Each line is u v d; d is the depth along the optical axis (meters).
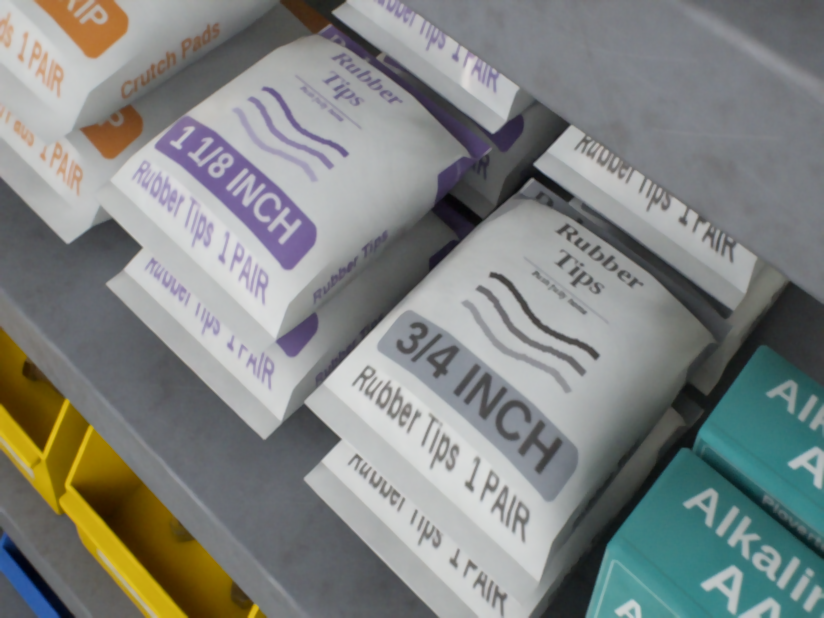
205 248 0.403
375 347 0.373
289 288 0.392
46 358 0.474
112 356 0.460
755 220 0.172
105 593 0.675
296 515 0.424
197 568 0.684
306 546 0.416
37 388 0.751
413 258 0.458
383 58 0.526
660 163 0.180
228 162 0.409
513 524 0.346
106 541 0.635
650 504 0.298
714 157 0.171
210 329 0.435
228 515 0.422
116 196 0.422
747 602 0.283
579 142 0.445
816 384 0.325
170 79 0.494
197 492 0.426
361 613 0.403
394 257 0.452
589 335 0.372
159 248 0.409
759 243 0.173
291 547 0.416
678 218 0.426
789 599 0.284
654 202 0.430
